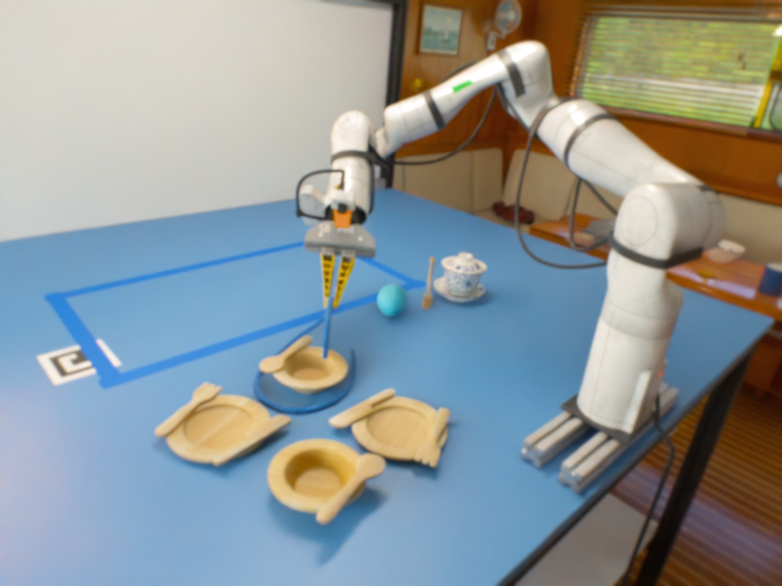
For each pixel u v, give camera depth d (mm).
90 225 1397
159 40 1352
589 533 1487
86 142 1322
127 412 751
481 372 919
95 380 812
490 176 3703
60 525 574
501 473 702
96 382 807
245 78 1539
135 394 789
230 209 1638
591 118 775
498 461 722
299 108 1692
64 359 854
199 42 1419
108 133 1349
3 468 639
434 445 715
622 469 739
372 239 873
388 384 865
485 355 972
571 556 1413
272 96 1616
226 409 766
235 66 1507
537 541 607
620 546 1454
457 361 946
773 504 1970
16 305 999
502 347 1003
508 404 842
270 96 1611
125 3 1273
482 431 777
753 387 2677
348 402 814
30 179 1269
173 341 930
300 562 559
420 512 632
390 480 675
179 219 1517
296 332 993
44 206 1309
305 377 852
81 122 1300
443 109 946
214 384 827
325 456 674
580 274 1377
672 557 1722
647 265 650
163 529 581
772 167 2874
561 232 2311
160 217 1515
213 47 1448
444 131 3394
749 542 1800
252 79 1554
